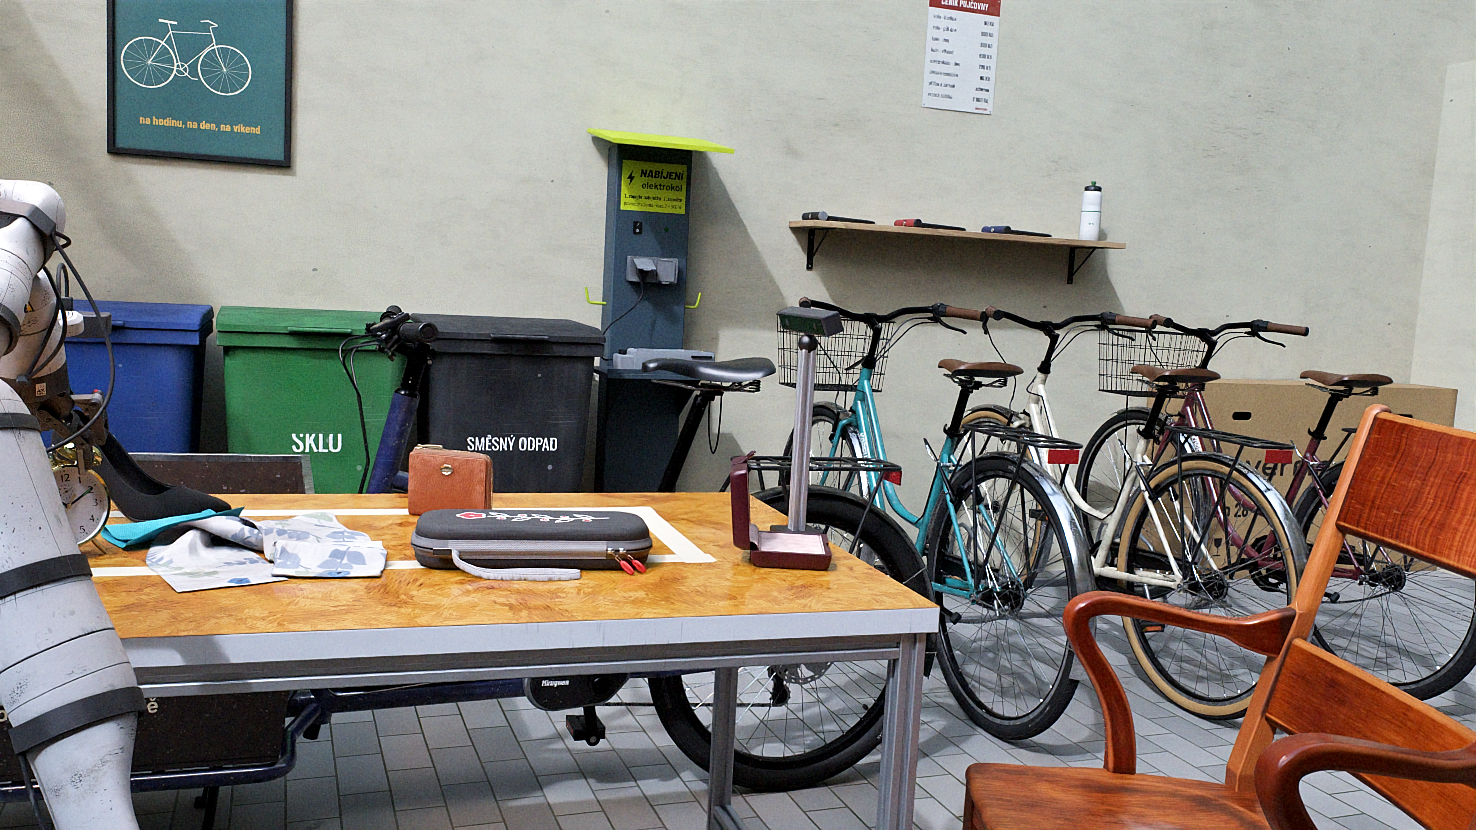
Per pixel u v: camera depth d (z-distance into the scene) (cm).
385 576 140.6
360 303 387.7
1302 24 504.7
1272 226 512.1
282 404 326.4
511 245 402.1
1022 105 463.1
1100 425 493.7
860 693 333.8
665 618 130.5
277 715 203.1
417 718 297.9
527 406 349.8
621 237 399.5
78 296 359.7
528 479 353.6
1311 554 169.4
